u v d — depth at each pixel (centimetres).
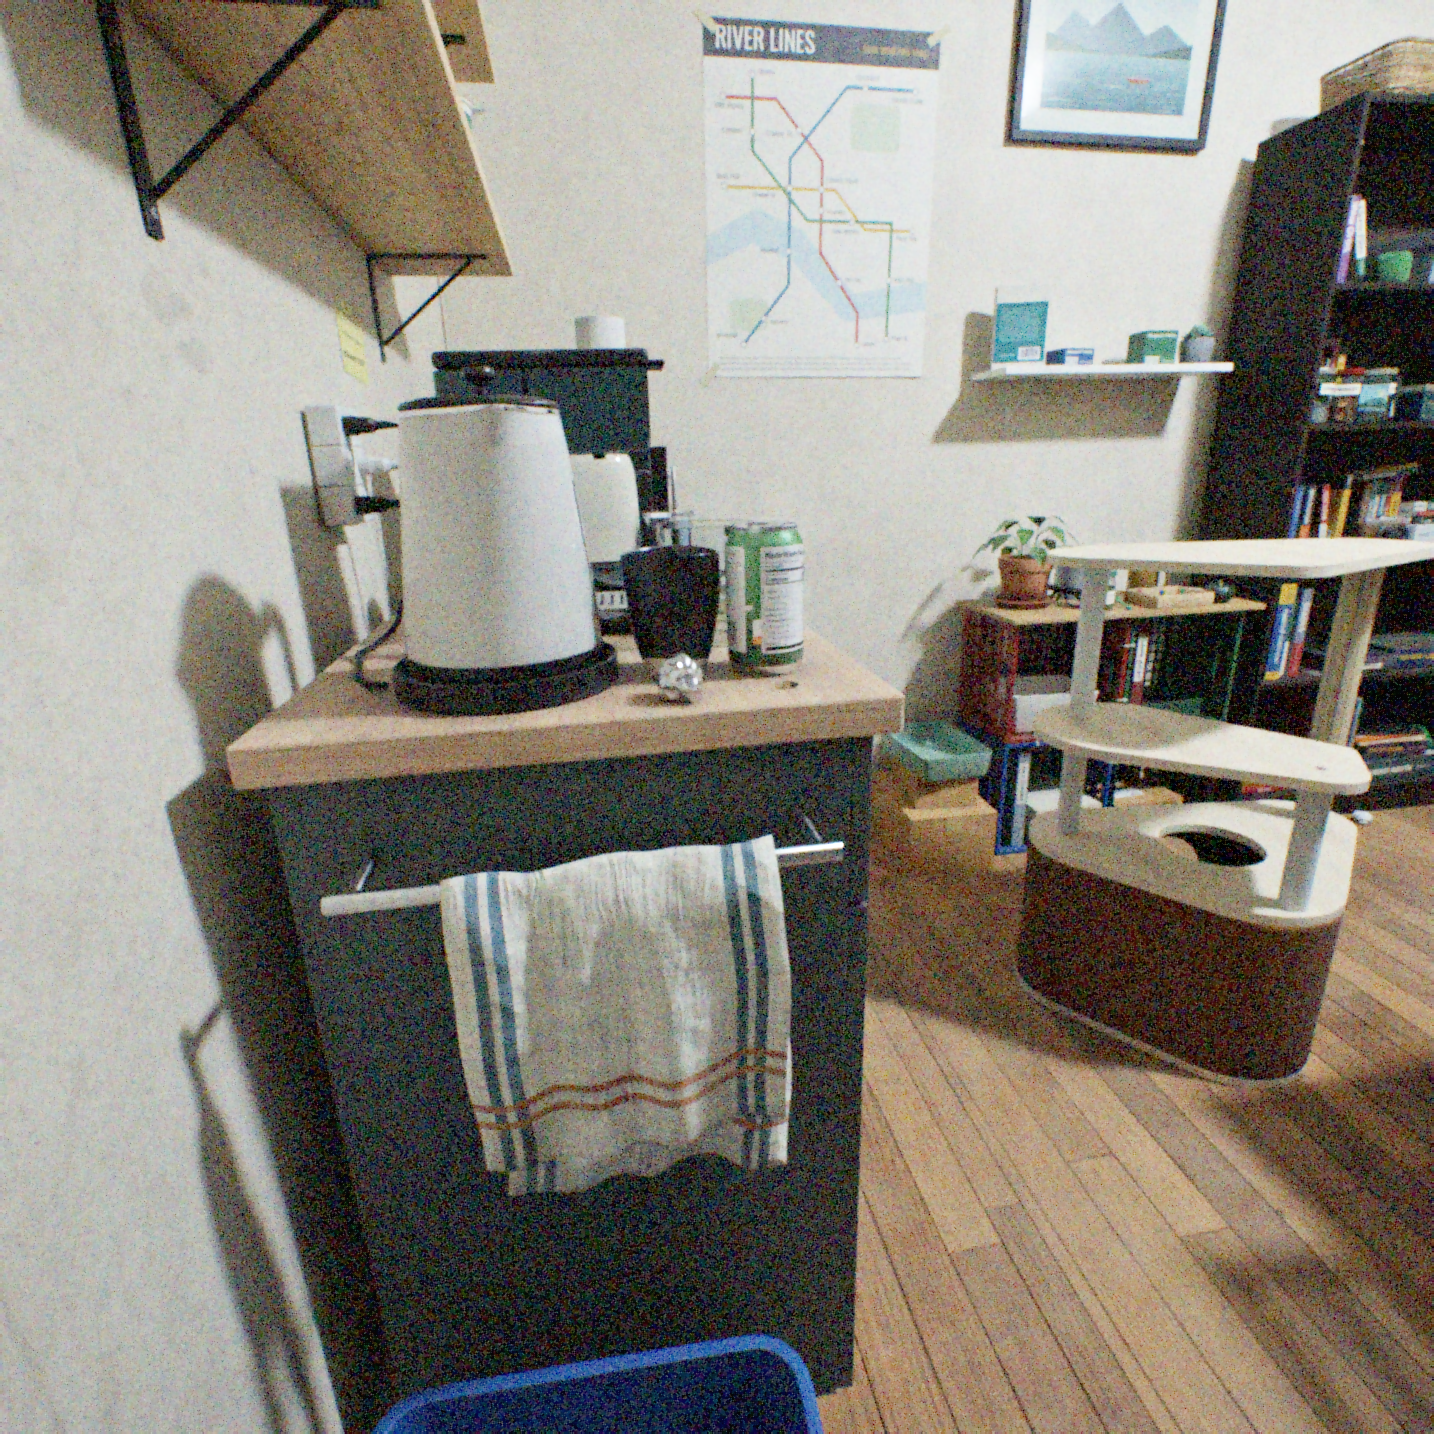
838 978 68.6
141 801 50.3
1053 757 245.8
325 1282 73.5
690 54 181.2
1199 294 217.2
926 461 218.3
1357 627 145.9
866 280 201.6
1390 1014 155.0
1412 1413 91.3
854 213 196.4
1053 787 232.8
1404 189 213.5
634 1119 59.0
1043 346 202.9
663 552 69.0
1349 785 117.6
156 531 54.6
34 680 41.5
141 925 49.3
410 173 88.0
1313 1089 137.5
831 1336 81.9
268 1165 63.9
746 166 189.6
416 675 60.1
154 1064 49.5
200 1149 54.0
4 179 42.2
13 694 40.0
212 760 59.9
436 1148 66.8
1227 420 220.1
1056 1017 156.9
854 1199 76.9
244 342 72.0
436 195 95.3
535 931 53.5
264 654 71.0
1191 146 203.2
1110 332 216.2
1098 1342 99.5
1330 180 185.5
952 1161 125.6
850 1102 73.2
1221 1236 112.4
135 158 54.9
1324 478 223.1
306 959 59.8
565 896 53.0
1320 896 133.1
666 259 192.8
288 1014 70.0
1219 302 218.8
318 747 53.3
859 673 65.6
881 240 199.4
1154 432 226.9
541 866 60.8
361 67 64.8
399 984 61.7
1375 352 226.0
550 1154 59.1
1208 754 130.3
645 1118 59.0
